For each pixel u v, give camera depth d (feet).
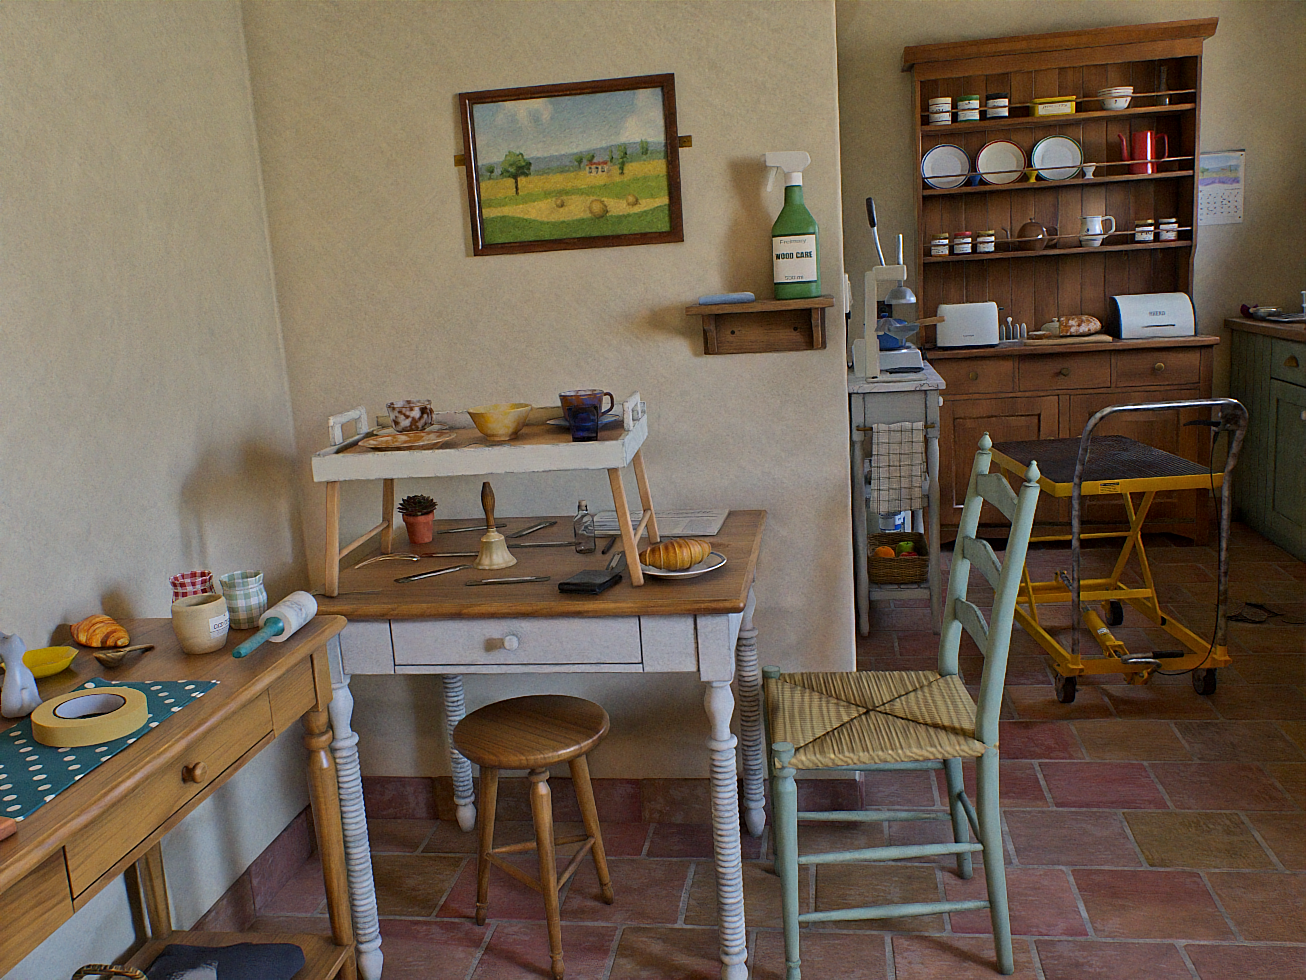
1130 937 6.966
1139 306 15.391
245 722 5.240
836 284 7.805
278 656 5.474
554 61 7.800
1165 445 15.232
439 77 7.943
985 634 6.540
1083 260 16.200
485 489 6.963
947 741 6.447
